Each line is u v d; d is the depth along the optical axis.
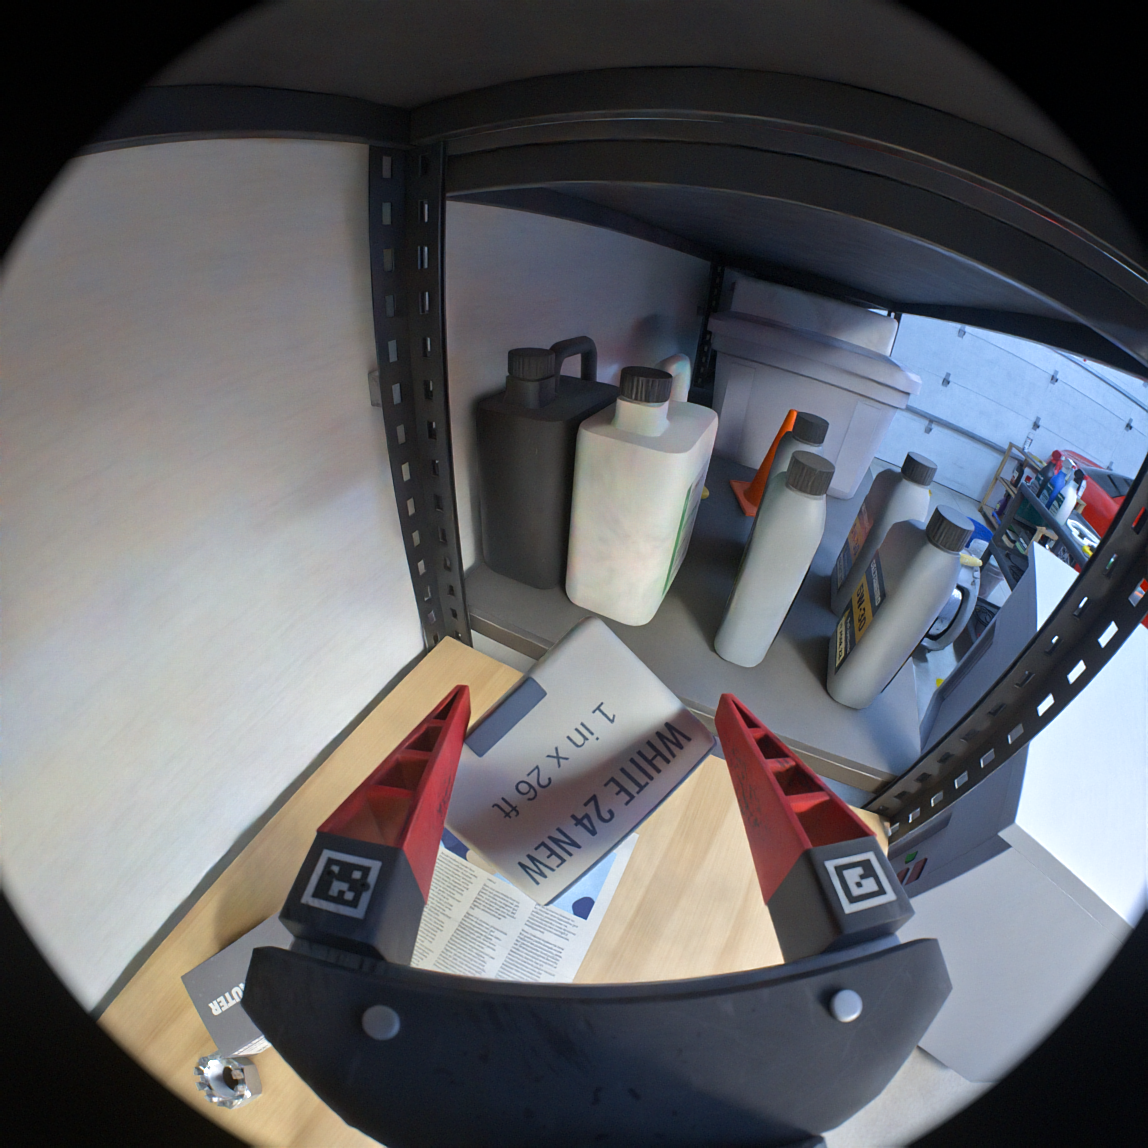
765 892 0.089
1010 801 0.383
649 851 0.359
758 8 0.070
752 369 0.753
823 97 0.115
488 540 0.527
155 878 0.225
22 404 0.101
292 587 0.335
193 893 0.266
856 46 0.073
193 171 0.127
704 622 0.516
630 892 0.328
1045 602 0.713
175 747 0.248
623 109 0.158
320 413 0.303
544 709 0.138
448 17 0.089
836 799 0.091
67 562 0.151
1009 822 0.352
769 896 0.087
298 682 0.369
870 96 0.103
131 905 0.196
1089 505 1.943
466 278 0.380
